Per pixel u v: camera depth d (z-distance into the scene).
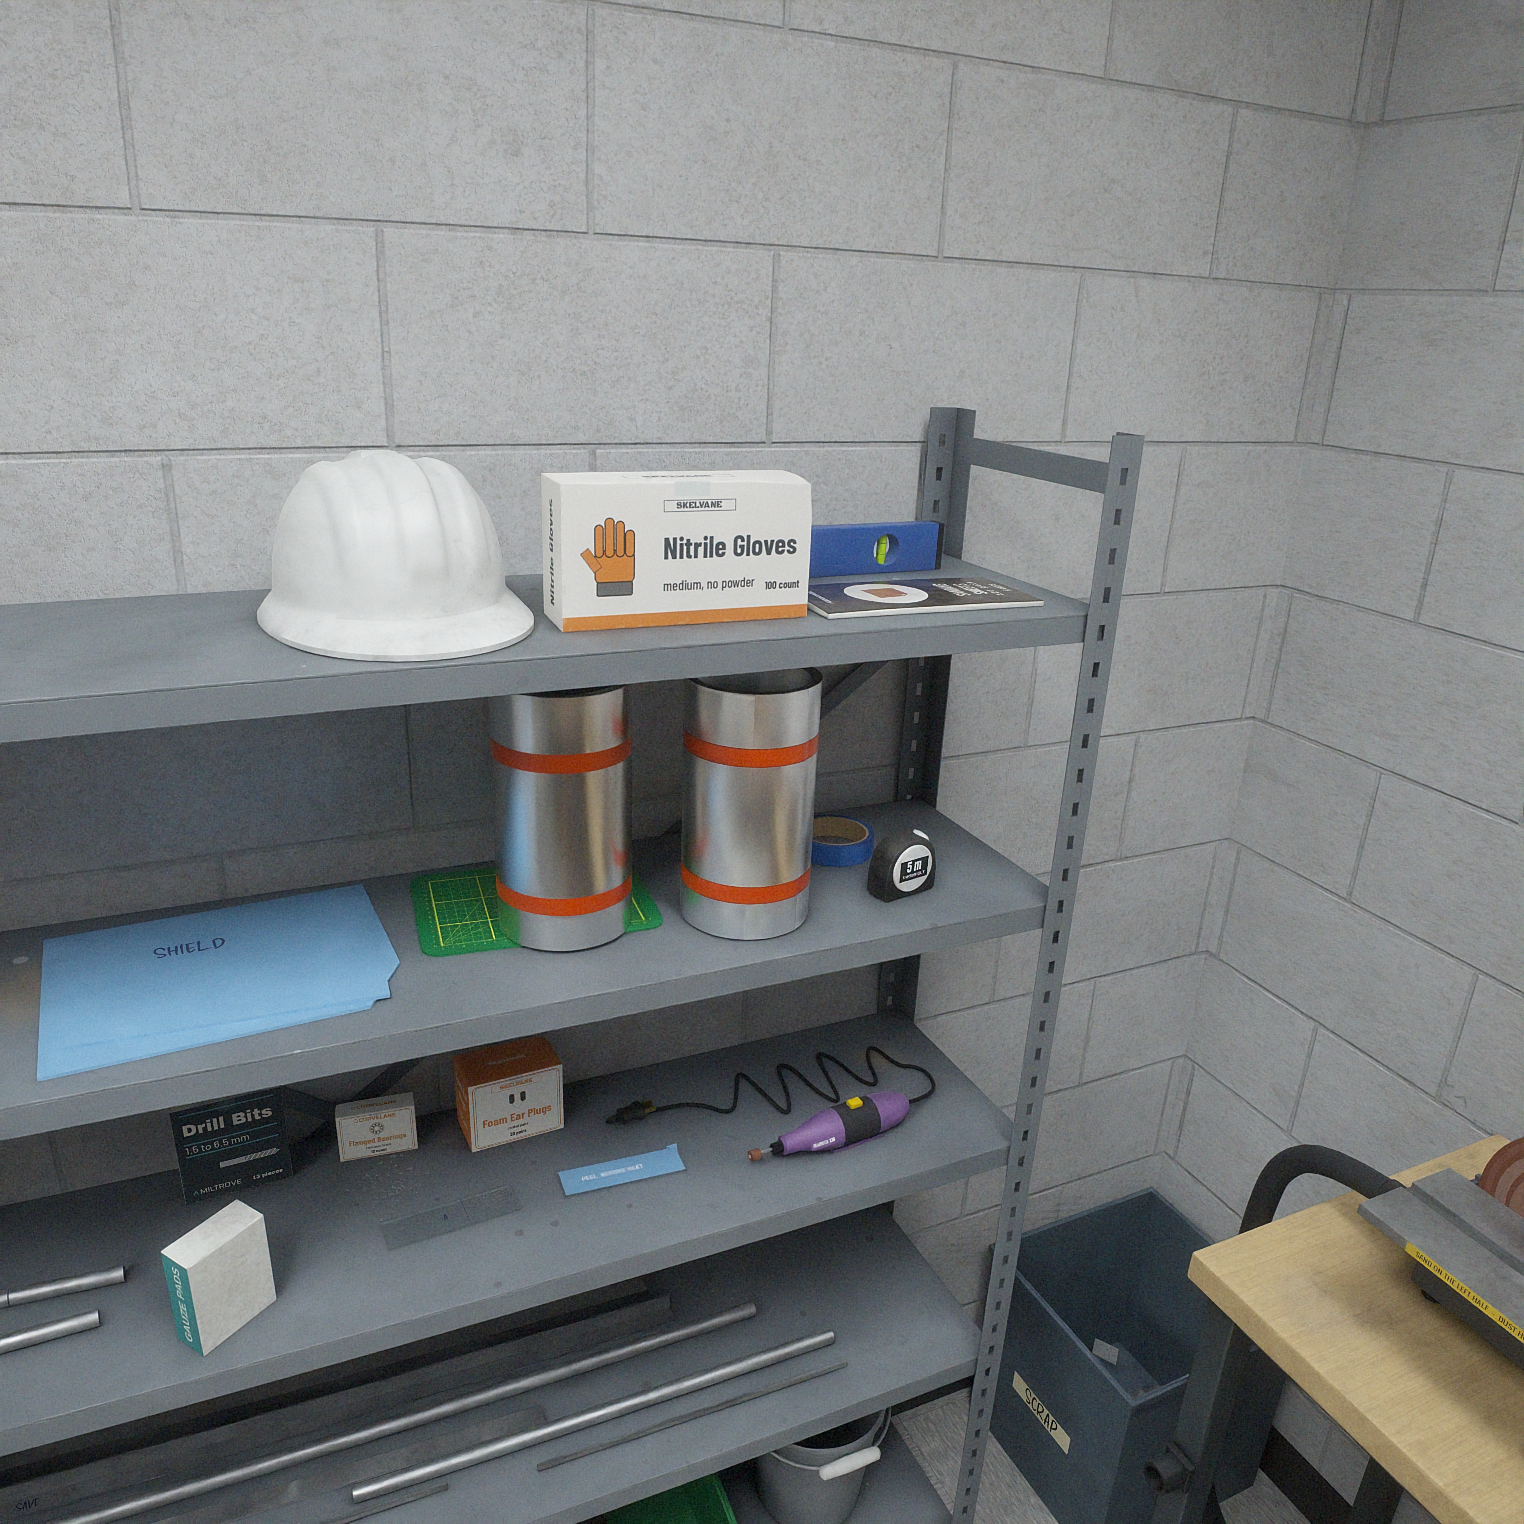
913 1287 1.603
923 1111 1.428
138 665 0.869
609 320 1.180
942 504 1.396
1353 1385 1.075
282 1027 0.990
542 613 1.061
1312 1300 1.173
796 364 1.278
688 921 1.187
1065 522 1.500
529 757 1.054
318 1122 1.354
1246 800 1.803
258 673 0.861
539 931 1.116
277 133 1.007
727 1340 1.508
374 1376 1.419
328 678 0.868
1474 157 1.357
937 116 1.246
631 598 1.012
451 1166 1.303
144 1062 0.936
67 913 1.159
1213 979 1.908
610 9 1.081
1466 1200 1.114
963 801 1.590
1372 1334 1.133
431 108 1.049
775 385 1.276
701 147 1.158
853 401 1.321
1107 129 1.334
